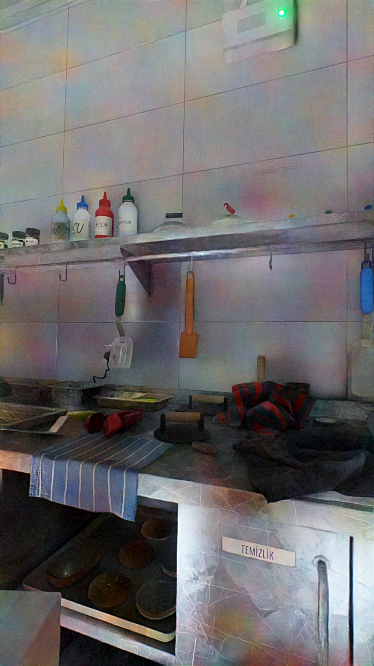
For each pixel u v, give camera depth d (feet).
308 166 3.741
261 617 1.722
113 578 2.573
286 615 1.681
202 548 1.844
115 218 4.584
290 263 3.762
